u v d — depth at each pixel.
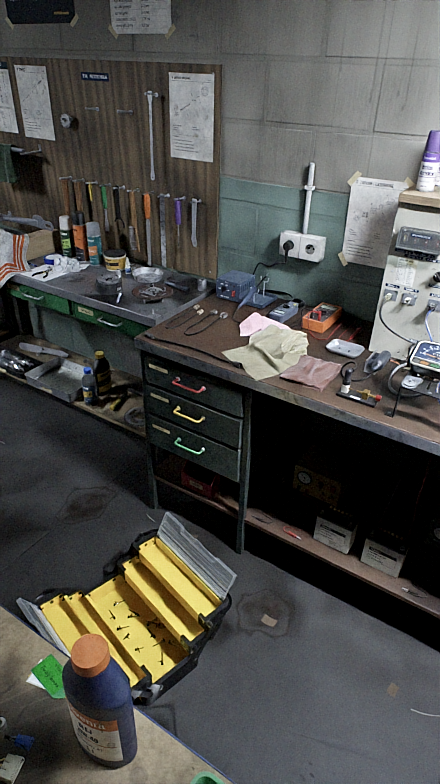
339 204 1.900
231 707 1.645
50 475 2.523
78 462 2.608
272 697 1.674
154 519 2.301
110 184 2.420
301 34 1.718
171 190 2.251
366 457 2.299
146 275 2.414
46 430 2.821
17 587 1.994
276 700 1.666
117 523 2.276
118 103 2.202
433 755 1.545
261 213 2.086
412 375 1.468
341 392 1.576
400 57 1.596
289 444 2.444
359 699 1.675
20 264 2.463
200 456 1.981
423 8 1.512
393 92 1.648
